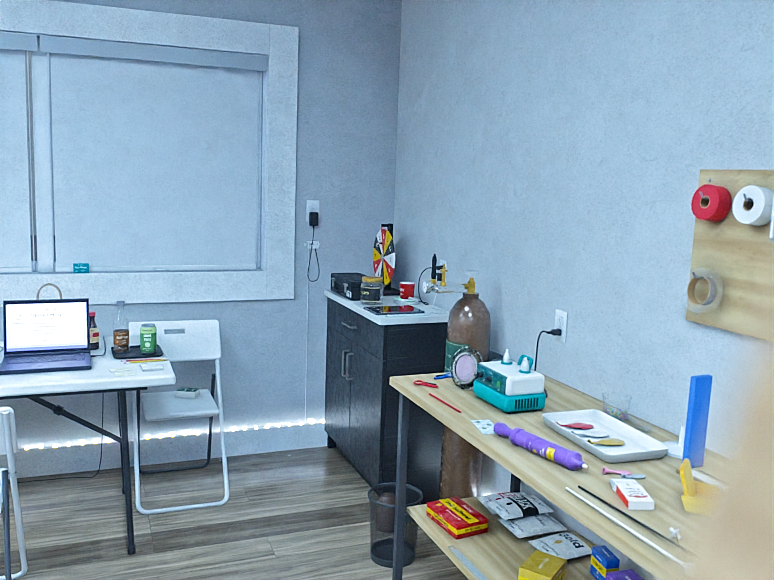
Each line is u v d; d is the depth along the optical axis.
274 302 3.873
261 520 3.183
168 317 3.677
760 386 0.070
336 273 3.861
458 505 2.610
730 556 0.070
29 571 2.699
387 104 3.943
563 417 2.174
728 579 0.070
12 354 2.848
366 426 3.417
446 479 3.018
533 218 2.768
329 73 3.798
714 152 1.950
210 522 3.146
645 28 2.181
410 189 3.836
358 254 4.011
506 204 2.947
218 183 3.705
